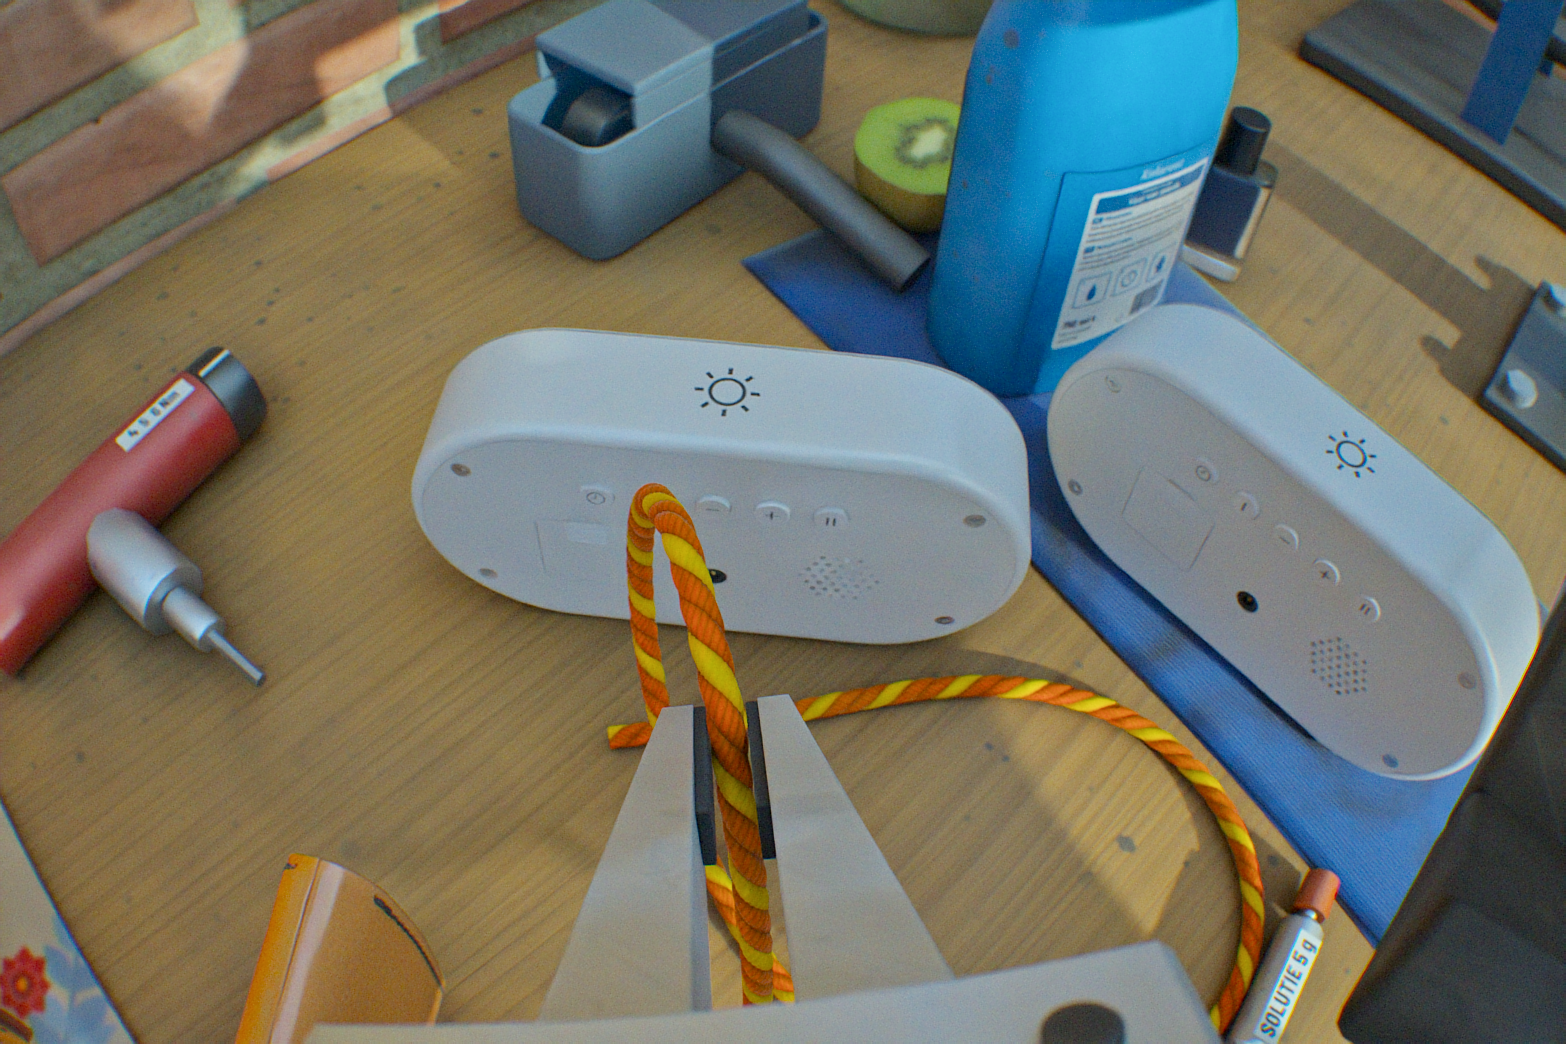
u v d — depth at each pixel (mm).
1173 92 299
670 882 135
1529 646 258
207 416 336
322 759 300
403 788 297
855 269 422
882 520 282
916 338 402
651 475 276
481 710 312
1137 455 312
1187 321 302
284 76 426
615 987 114
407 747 304
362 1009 195
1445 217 479
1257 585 299
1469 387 409
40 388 377
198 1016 252
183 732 301
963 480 269
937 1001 81
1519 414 391
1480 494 376
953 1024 78
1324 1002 267
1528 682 106
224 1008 254
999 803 303
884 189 400
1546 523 369
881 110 421
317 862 198
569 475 279
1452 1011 78
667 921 126
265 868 279
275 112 434
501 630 328
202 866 277
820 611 315
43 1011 242
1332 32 549
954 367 387
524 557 308
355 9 431
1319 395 283
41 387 377
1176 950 278
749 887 187
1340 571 272
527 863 287
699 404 273
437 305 405
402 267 417
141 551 306
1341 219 468
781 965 270
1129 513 327
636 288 413
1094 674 327
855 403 275
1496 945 71
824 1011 81
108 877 271
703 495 281
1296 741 313
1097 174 311
